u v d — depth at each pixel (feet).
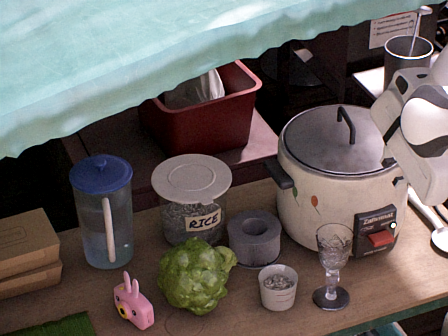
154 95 4.244
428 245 6.568
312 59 9.761
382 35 8.595
